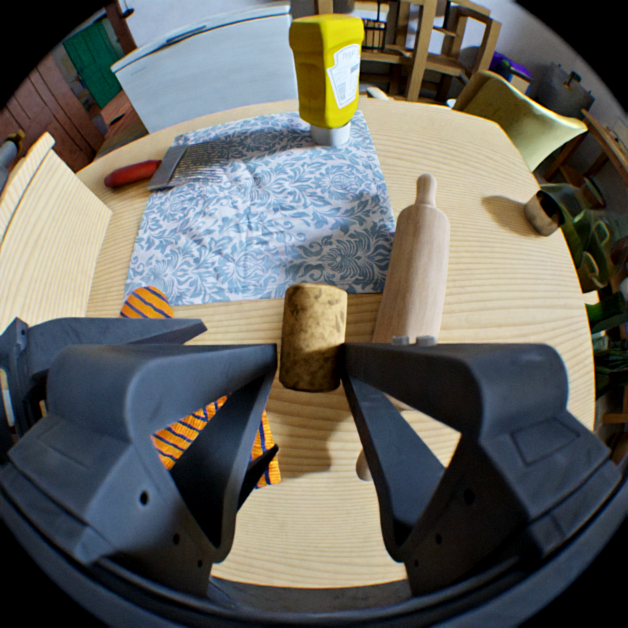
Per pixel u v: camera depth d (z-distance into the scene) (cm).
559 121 26.1
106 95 190.9
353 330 18.3
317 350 8.7
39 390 5.6
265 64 80.0
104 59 130.8
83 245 19.1
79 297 19.0
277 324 18.7
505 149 23.6
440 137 23.8
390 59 89.2
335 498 15.2
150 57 56.3
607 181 73.4
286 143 23.7
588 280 37.5
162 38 47.8
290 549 14.0
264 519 14.9
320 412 16.9
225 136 25.0
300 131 24.3
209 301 19.3
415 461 5.2
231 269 20.0
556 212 18.5
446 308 18.4
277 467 15.3
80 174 27.8
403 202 21.0
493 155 23.1
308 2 65.8
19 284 10.7
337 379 9.2
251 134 24.6
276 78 89.4
